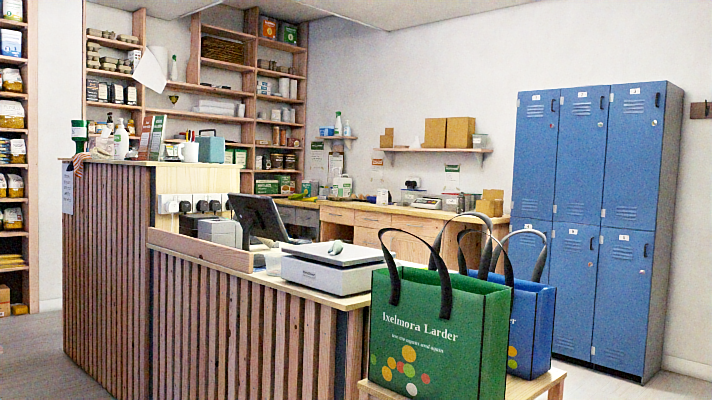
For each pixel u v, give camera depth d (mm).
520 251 3474
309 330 1488
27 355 3088
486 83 4111
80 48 3996
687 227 3160
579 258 3198
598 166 3105
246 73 5267
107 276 2593
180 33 4808
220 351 1840
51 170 3917
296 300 1527
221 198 2448
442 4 3954
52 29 3846
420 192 4600
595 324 3138
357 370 1435
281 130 5551
